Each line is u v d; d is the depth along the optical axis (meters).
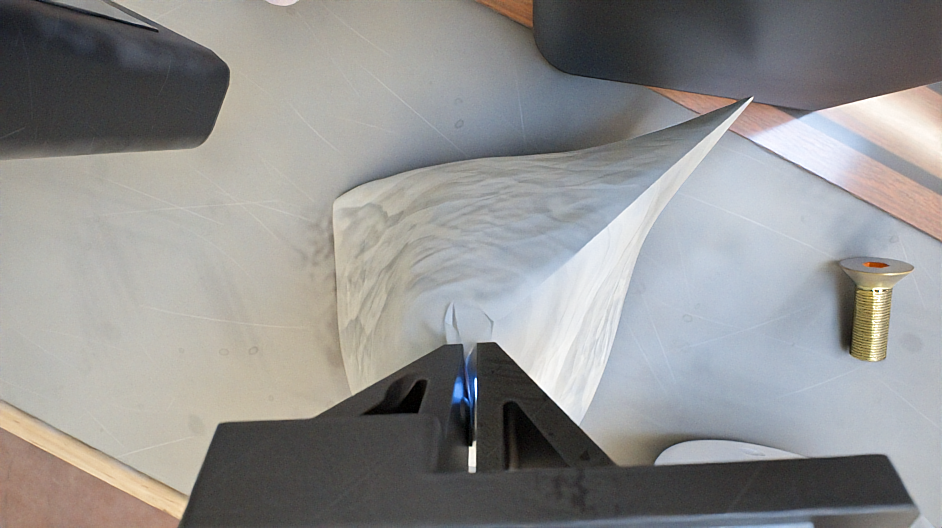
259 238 0.302
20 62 0.105
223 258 0.303
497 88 0.293
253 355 0.307
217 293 0.305
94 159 0.301
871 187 0.288
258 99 0.296
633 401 0.303
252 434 0.080
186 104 0.163
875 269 0.272
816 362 0.299
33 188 0.303
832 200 0.292
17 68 0.105
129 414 0.311
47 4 0.119
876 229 0.293
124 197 0.302
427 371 0.111
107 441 0.313
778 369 0.300
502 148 0.295
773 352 0.299
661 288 0.298
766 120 0.287
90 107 0.127
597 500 0.068
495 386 0.115
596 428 0.305
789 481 0.068
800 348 0.299
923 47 0.169
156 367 0.309
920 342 0.297
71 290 0.307
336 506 0.071
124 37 0.133
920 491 0.303
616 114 0.292
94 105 0.128
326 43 0.293
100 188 0.302
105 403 0.311
